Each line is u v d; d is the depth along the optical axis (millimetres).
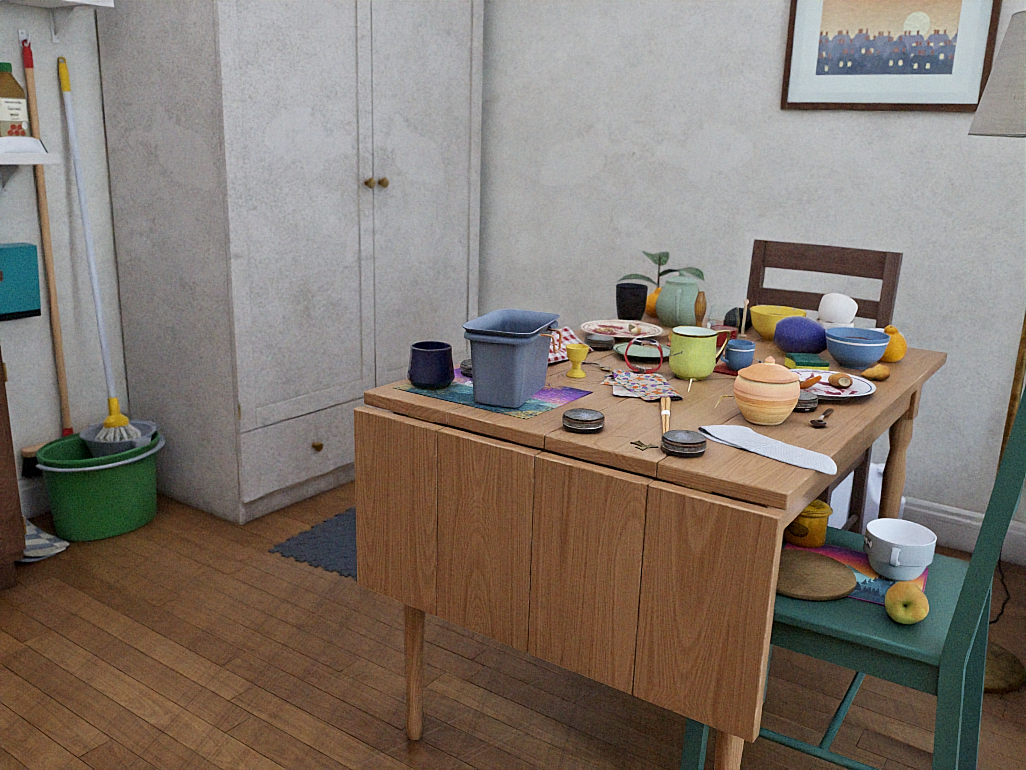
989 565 1338
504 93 3494
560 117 3377
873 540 1632
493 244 3669
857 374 1917
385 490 1661
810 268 2556
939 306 2765
